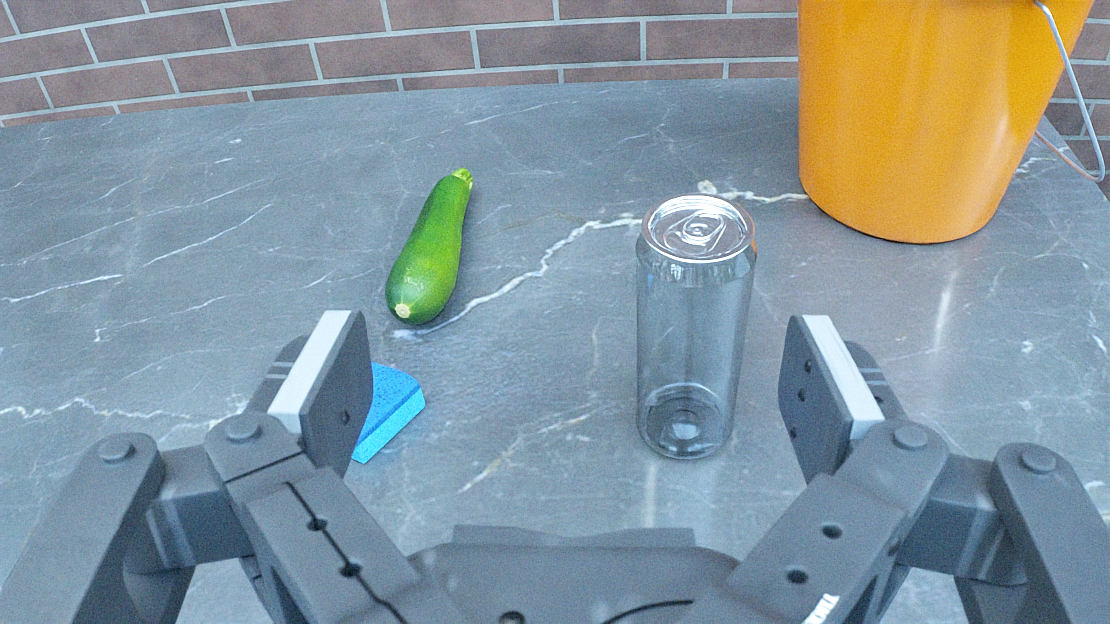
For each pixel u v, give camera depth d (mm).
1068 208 678
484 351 600
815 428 135
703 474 506
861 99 577
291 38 1015
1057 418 511
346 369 143
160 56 1033
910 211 624
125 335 641
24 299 688
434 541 484
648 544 98
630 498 497
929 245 653
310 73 1052
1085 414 511
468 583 91
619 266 660
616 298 632
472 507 501
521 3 978
